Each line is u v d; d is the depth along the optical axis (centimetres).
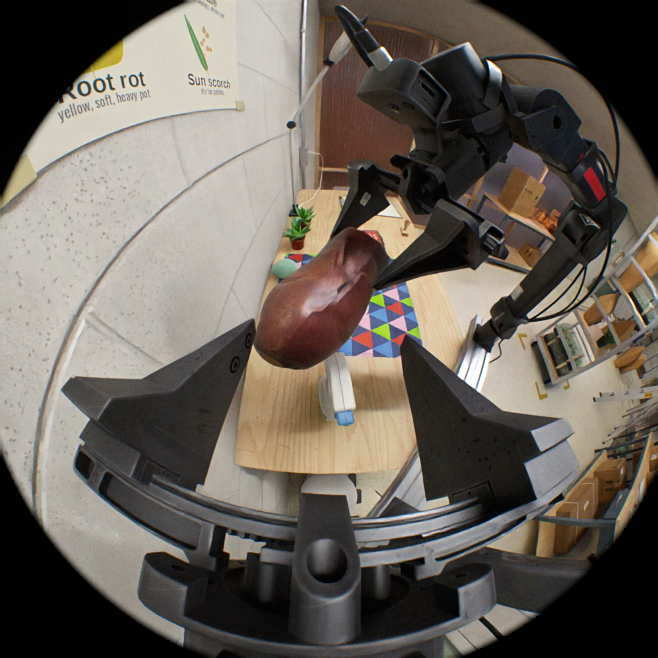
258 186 40.6
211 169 20.6
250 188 36.3
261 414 37.1
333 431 36.4
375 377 43.1
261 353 11.0
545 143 5.8
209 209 23.3
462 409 5.3
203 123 14.6
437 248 10.9
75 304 6.3
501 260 203.5
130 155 7.4
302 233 61.8
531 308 28.5
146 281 14.1
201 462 5.6
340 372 21.3
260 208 45.0
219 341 7.2
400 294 56.9
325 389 24.5
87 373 7.3
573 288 247.3
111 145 5.0
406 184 12.3
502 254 196.4
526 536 50.9
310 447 34.4
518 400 120.0
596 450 70.0
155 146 9.6
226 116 18.4
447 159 9.9
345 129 147.2
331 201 89.8
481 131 7.9
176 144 12.2
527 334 159.7
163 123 8.9
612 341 57.0
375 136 152.4
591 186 6.4
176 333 19.6
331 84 102.3
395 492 26.8
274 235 62.1
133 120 5.4
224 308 32.5
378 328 50.0
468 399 5.5
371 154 171.8
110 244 8.9
